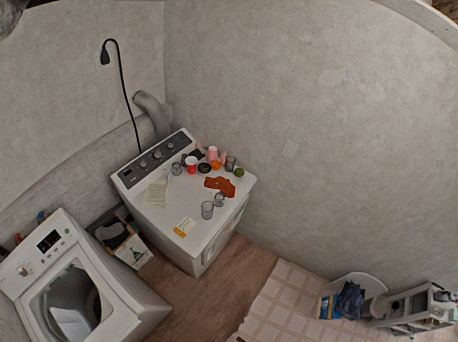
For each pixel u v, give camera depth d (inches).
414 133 17.96
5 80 12.09
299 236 51.62
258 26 25.37
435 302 15.72
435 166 16.58
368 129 24.16
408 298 27.72
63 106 25.80
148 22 31.59
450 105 10.60
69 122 28.74
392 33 12.68
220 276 58.49
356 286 40.18
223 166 49.11
